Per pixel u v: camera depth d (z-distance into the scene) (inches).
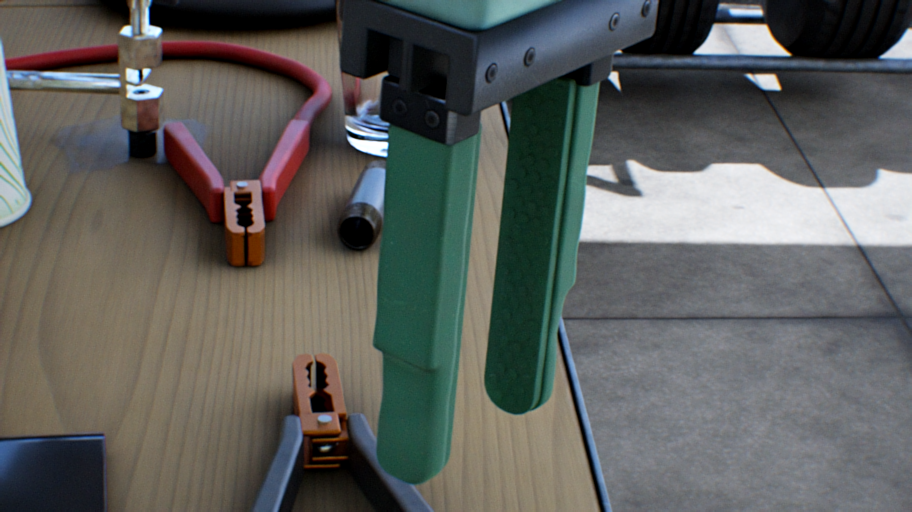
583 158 19.87
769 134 146.47
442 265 18.30
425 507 28.34
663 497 97.91
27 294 36.24
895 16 141.42
